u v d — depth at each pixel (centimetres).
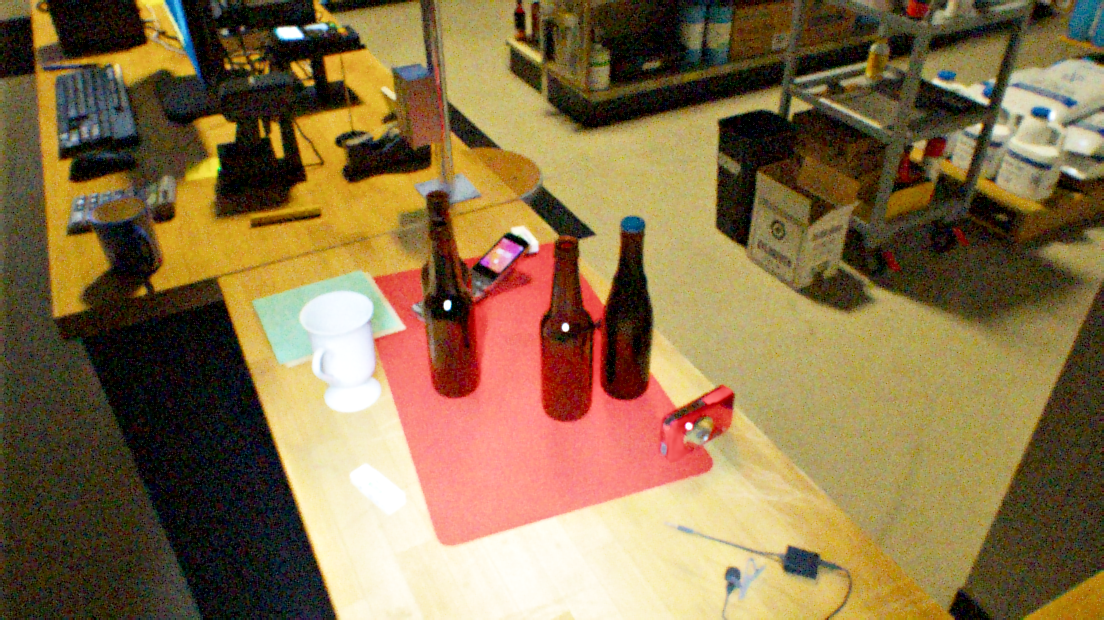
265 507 154.2
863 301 280.1
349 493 90.2
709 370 252.9
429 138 134.3
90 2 200.0
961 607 179.2
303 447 95.9
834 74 302.5
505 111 413.2
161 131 167.2
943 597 188.5
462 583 80.8
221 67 177.0
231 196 144.8
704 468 91.9
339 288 121.0
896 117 256.7
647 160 367.3
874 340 263.2
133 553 201.9
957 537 201.7
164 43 209.2
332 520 87.3
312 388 104.0
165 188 141.4
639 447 94.6
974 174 286.8
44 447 231.3
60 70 196.1
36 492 218.1
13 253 313.5
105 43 205.9
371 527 86.4
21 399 247.4
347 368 96.6
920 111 281.7
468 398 101.7
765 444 95.0
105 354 124.3
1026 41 482.1
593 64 379.9
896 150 260.8
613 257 304.5
